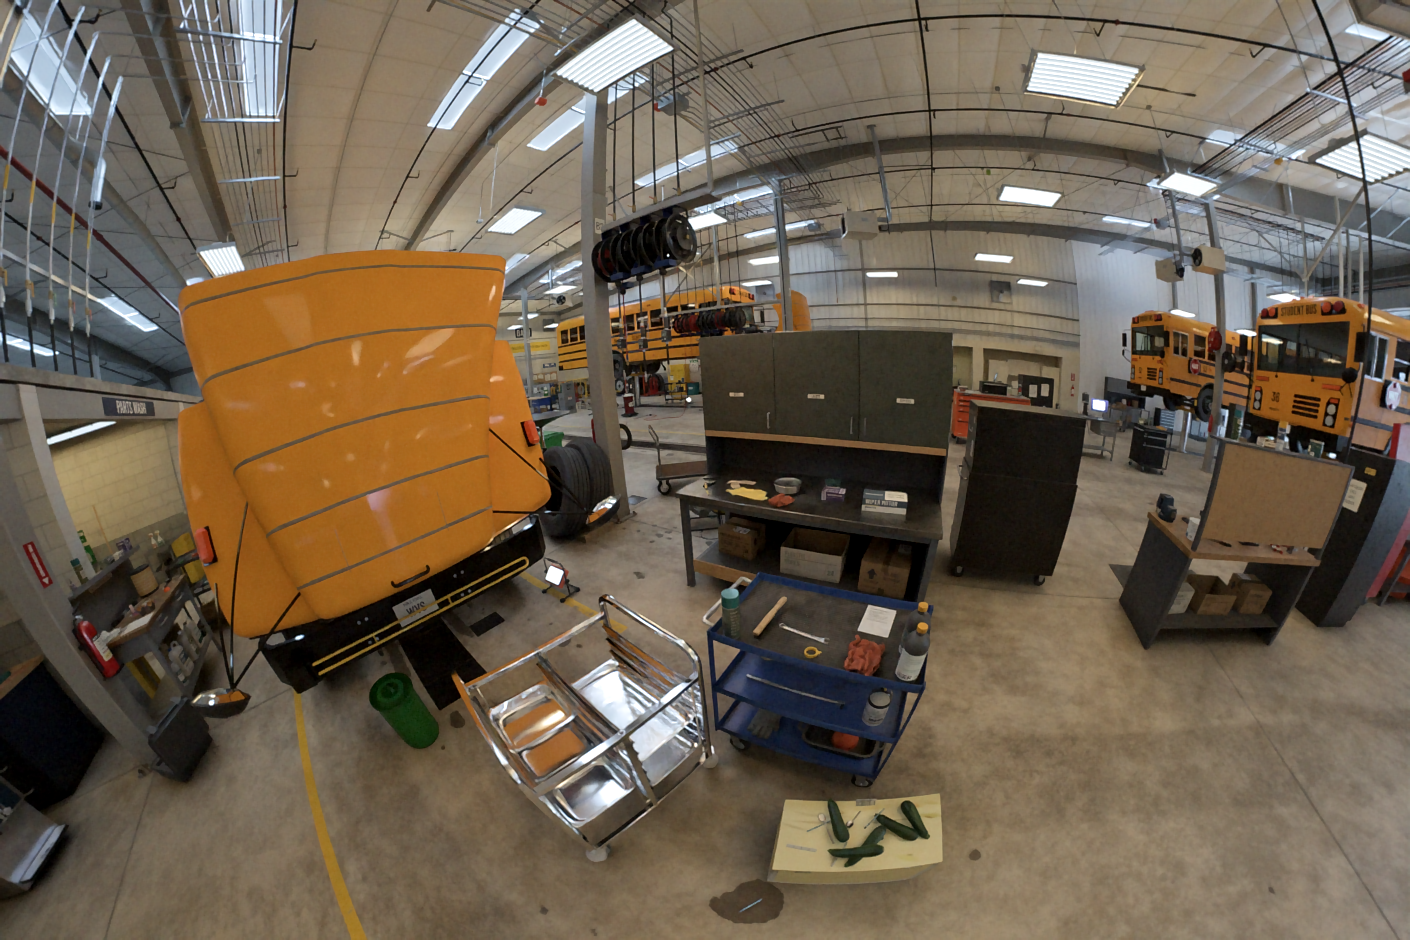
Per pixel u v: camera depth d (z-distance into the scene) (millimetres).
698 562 2977
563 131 5214
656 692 1359
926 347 2020
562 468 3713
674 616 2664
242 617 560
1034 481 2107
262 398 653
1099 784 535
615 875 790
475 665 2000
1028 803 699
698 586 3046
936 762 1170
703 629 2504
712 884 770
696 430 9688
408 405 1265
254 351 596
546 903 583
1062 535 2015
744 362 2737
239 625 533
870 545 2564
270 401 687
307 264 748
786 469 3120
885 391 2248
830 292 14423
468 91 2981
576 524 3766
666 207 2951
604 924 541
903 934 374
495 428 2015
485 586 2068
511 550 2304
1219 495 642
